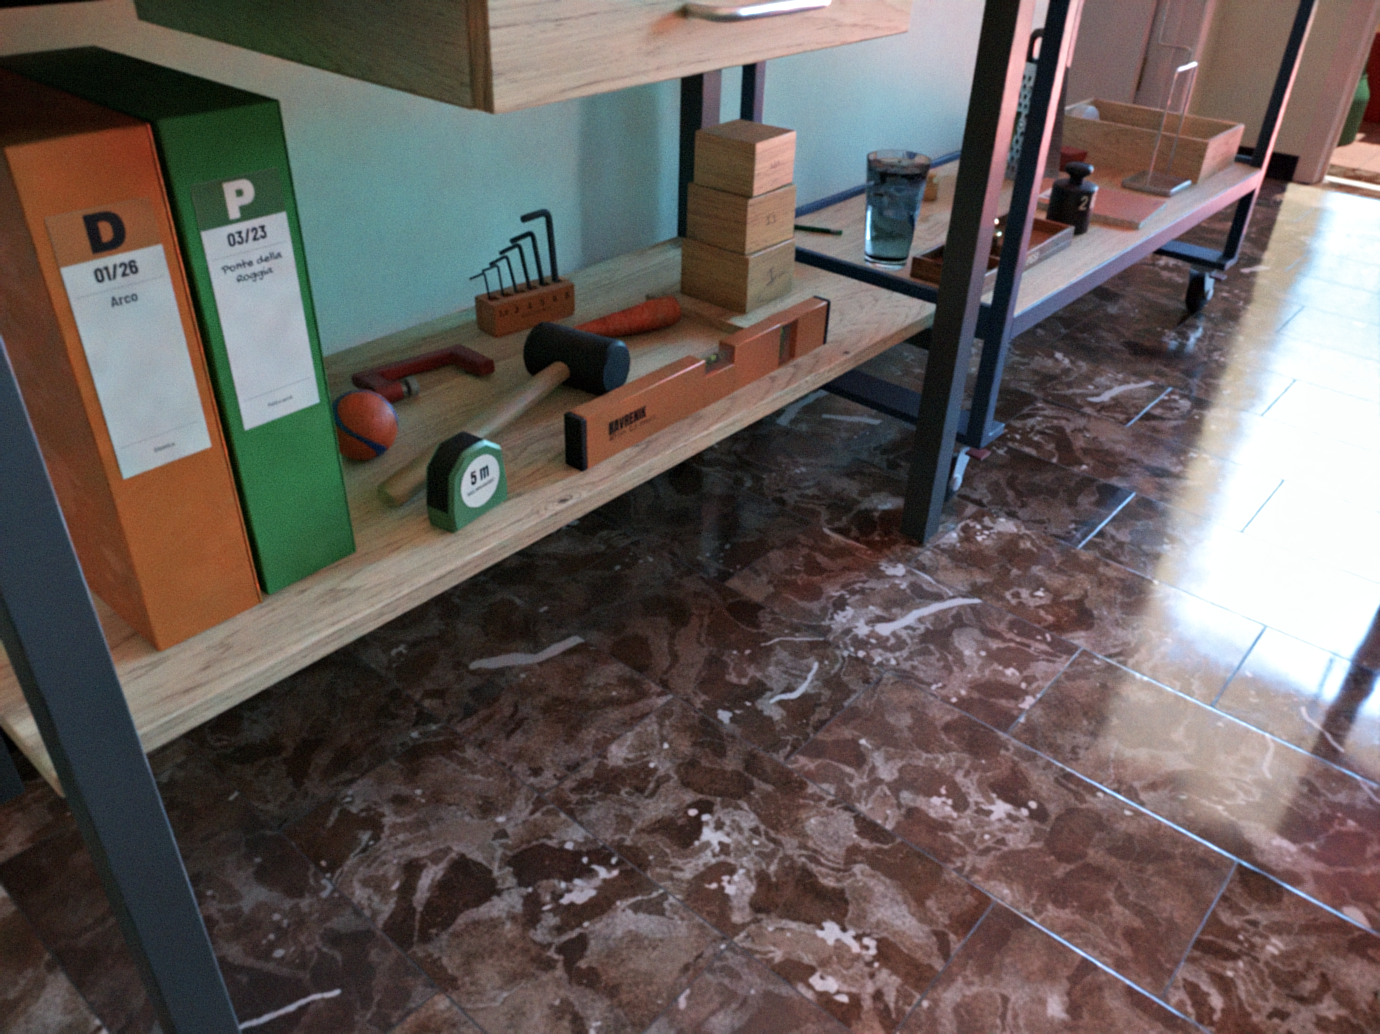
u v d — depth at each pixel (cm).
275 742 113.2
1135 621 134.9
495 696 120.0
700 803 107.9
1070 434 176.0
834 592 138.1
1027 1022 89.2
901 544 147.7
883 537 149.0
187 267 68.4
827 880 100.5
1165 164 195.7
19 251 62.0
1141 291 231.7
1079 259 158.1
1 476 52.5
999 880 101.1
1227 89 311.4
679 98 150.4
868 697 121.7
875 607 135.7
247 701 118.2
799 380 116.6
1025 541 149.3
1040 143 125.6
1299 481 165.4
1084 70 314.2
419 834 103.6
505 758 112.3
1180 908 99.1
